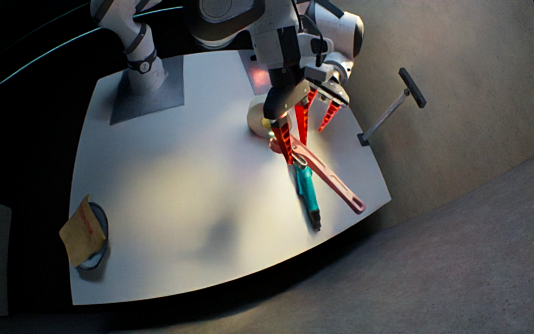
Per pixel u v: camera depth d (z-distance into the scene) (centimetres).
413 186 59.4
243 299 71.1
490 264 8.8
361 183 63.3
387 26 50.8
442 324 9.4
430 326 10.6
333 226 53.4
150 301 88.9
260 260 44.8
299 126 36.0
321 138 66.5
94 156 42.2
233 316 50.7
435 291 15.0
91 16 22.3
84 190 37.4
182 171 48.9
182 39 198.7
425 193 53.3
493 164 23.1
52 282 61.8
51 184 87.7
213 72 67.7
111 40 176.7
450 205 38.2
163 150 49.8
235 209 48.6
